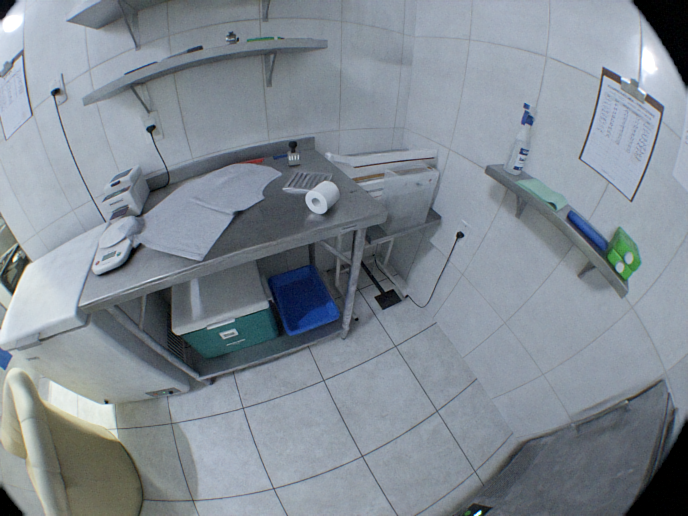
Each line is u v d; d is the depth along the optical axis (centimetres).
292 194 65.9
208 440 78.8
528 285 65.9
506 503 27.3
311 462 76.1
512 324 75.6
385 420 90.4
